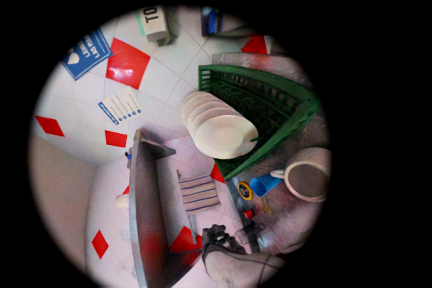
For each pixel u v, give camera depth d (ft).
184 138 2.690
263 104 0.511
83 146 1.821
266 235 0.732
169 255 1.075
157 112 1.785
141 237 0.747
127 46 0.630
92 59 0.570
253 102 0.655
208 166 2.037
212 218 1.409
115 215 1.697
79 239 1.169
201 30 0.590
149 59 0.876
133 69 0.934
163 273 0.663
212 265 0.197
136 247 0.636
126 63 0.824
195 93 1.159
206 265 0.220
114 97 1.195
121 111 1.481
